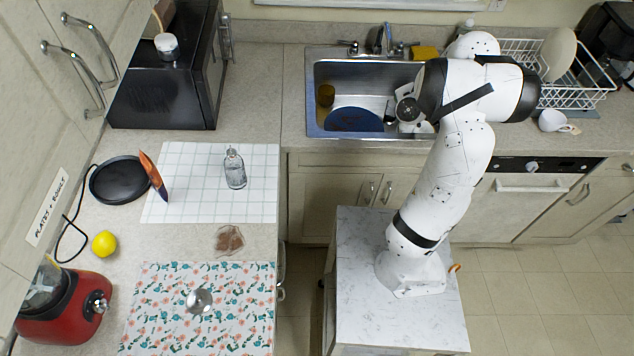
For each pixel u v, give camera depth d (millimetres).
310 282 1913
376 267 1134
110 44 689
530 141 1327
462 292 1920
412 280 1045
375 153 1302
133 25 786
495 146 1305
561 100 1428
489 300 1901
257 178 1170
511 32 1604
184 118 1218
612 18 1400
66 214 1054
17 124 469
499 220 1777
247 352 866
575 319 1865
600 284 1984
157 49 1054
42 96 515
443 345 1023
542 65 1464
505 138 1331
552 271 2016
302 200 1584
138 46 1114
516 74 633
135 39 796
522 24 1597
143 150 1218
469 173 668
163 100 1153
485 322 1834
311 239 1891
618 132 1376
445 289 1119
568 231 1893
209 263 993
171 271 975
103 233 974
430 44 1642
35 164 502
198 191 1130
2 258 437
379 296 1097
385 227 1239
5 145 450
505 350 1760
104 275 961
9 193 457
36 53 491
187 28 1183
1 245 442
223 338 882
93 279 860
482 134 635
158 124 1238
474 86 634
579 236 1925
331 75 1617
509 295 1923
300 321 1793
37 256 497
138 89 1115
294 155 1335
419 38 1616
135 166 1158
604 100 1484
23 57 479
